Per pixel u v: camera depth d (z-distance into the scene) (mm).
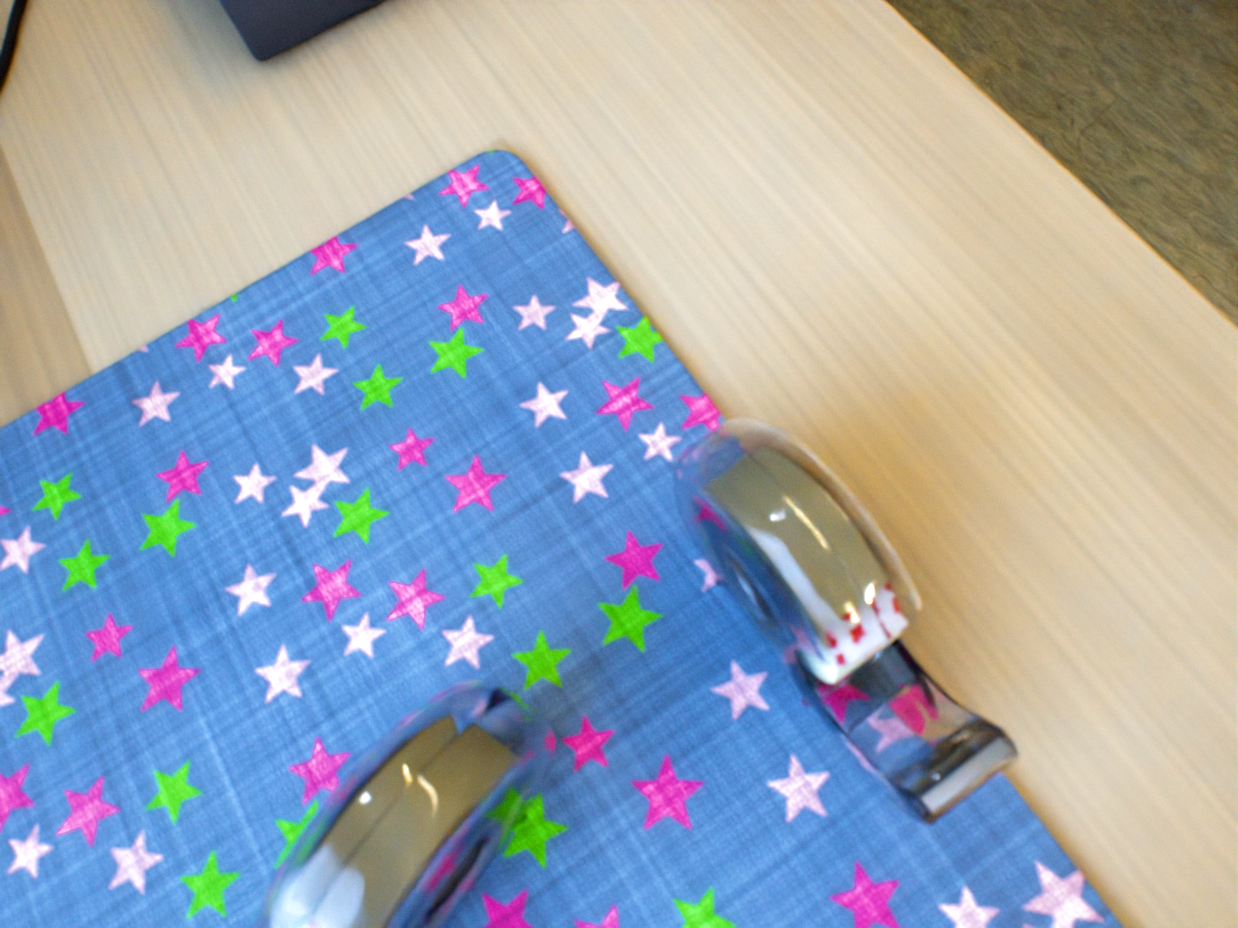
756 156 297
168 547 259
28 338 296
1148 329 260
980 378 259
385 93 323
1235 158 1316
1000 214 280
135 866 226
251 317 287
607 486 253
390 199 304
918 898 207
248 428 271
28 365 291
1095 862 209
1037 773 218
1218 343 256
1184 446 246
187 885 223
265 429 271
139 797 232
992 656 229
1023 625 231
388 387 272
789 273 278
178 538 259
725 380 266
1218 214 1283
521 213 293
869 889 209
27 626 253
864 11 317
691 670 232
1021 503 244
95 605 254
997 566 238
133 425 275
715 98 308
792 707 226
